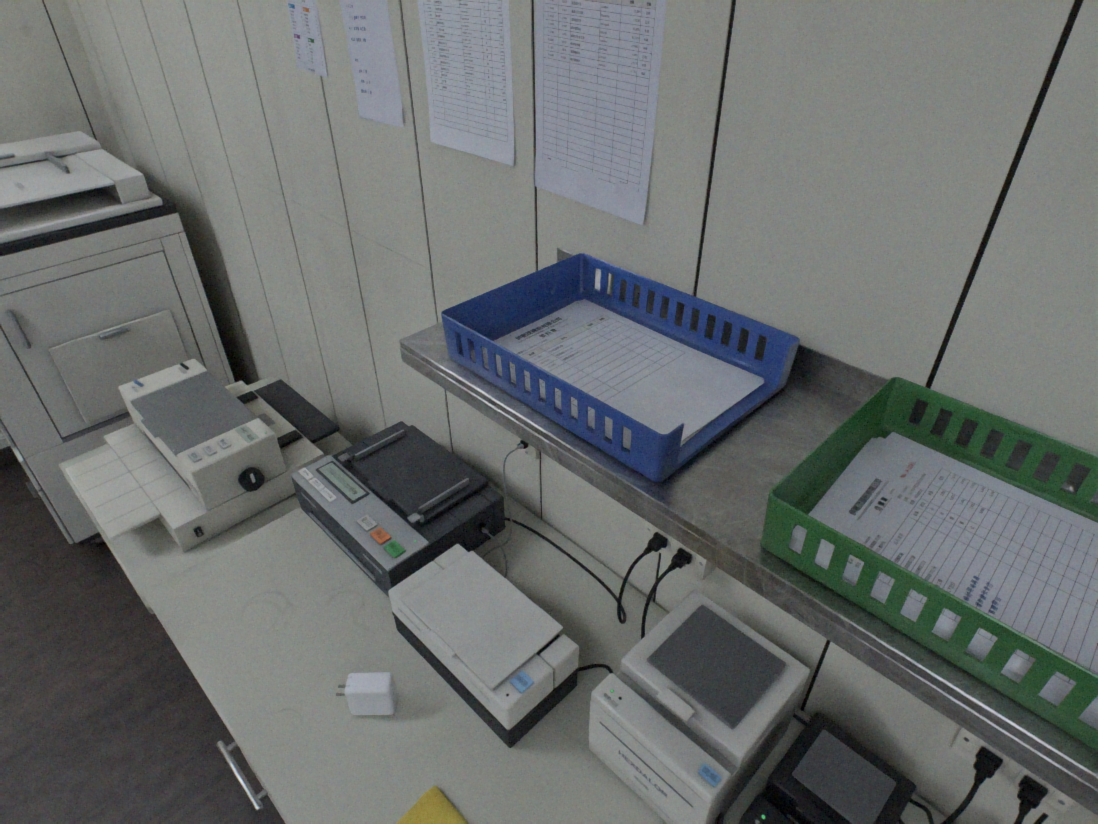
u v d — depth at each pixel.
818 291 0.773
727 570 0.624
